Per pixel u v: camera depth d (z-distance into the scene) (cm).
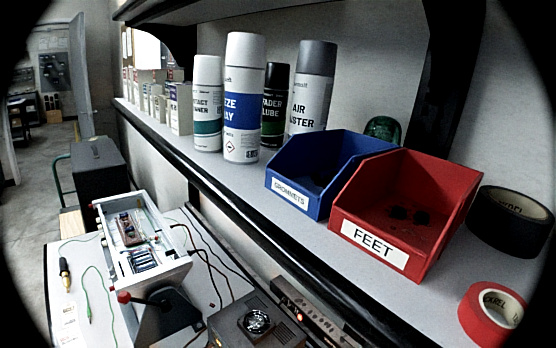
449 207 31.7
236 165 42.4
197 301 85.6
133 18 85.1
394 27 47.0
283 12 68.5
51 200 264.7
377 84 52.5
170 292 65.5
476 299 16.9
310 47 35.9
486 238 27.1
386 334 16.6
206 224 123.2
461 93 36.4
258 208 30.2
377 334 17.1
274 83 46.8
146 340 65.7
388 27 47.9
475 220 29.0
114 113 342.4
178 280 69.1
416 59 45.3
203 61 40.5
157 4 62.8
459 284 20.9
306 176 39.9
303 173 39.9
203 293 89.2
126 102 91.4
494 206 26.2
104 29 294.6
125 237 82.7
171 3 55.5
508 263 23.7
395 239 21.5
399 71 48.4
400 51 47.3
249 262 112.7
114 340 67.5
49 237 209.0
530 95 32.4
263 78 39.3
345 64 57.4
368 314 18.0
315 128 40.2
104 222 81.9
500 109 36.6
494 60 35.5
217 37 97.4
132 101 87.4
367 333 17.7
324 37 60.1
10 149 265.0
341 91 59.7
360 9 51.5
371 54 52.1
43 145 424.4
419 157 33.6
